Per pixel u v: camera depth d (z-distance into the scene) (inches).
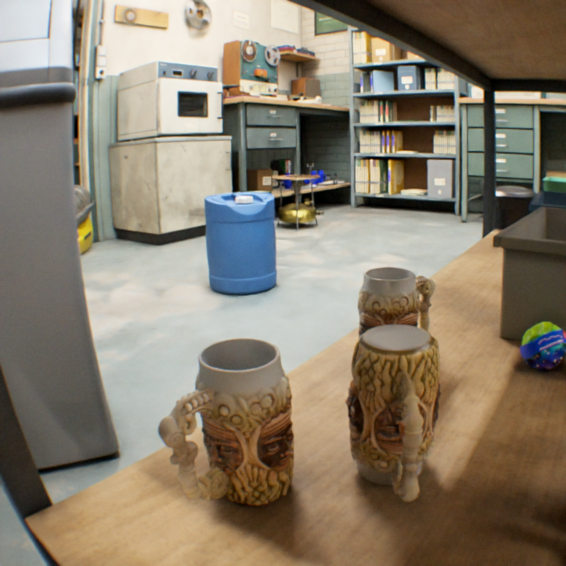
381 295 21.98
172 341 47.90
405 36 34.64
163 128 95.08
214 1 126.67
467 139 118.48
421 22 33.84
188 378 39.70
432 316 32.35
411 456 12.70
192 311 57.56
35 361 22.89
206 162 105.96
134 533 11.74
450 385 22.36
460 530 12.22
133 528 11.97
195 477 12.22
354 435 15.30
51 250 23.08
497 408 19.69
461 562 10.75
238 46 126.88
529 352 22.40
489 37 37.02
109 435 26.30
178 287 67.88
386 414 14.17
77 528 11.31
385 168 150.00
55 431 23.81
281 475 13.90
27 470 11.57
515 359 24.61
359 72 156.63
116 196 104.57
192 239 105.32
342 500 14.28
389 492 14.60
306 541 12.21
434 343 14.84
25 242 22.02
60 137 22.52
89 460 25.99
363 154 148.28
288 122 128.06
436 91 131.50
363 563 11.16
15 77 20.10
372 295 22.20
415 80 135.15
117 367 40.81
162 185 95.54
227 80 131.07
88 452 25.30
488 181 64.29
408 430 12.53
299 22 163.92
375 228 115.66
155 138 92.81
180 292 65.43
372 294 22.24
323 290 66.33
